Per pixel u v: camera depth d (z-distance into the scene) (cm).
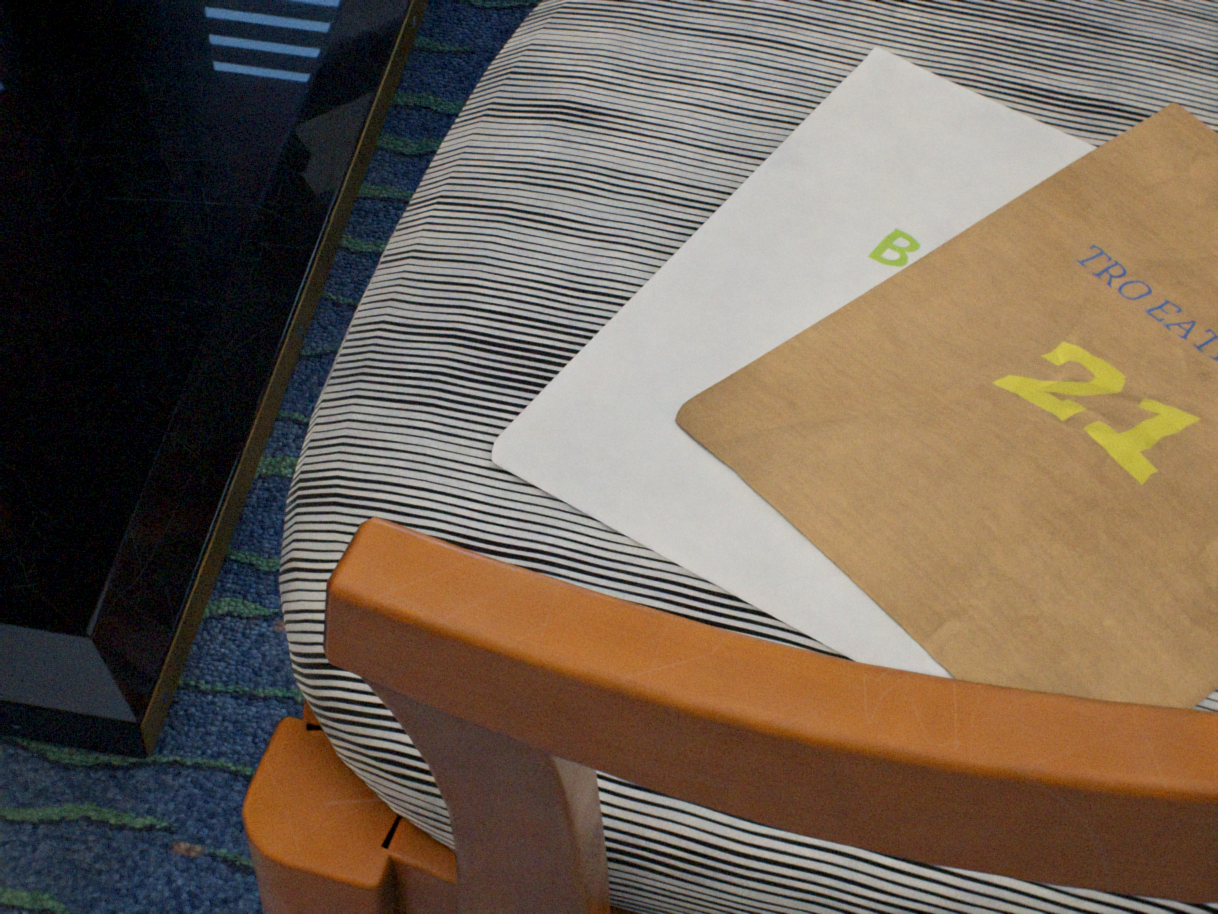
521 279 82.9
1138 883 53.8
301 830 75.4
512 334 81.3
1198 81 89.2
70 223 144.5
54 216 144.9
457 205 85.7
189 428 135.2
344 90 153.6
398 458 78.2
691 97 88.5
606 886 68.9
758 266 82.9
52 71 153.0
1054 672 72.3
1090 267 82.7
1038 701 52.1
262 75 152.8
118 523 130.3
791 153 86.3
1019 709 51.9
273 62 153.6
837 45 90.3
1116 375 78.5
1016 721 51.7
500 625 52.2
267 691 131.3
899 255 83.2
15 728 127.4
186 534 131.8
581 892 65.4
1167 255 83.1
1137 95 88.6
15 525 130.2
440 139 158.5
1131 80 89.2
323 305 149.2
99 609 126.9
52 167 147.5
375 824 75.5
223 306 140.5
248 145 148.8
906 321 81.0
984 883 69.4
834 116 87.6
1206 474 75.3
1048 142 86.8
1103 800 51.3
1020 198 84.8
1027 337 80.2
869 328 80.8
